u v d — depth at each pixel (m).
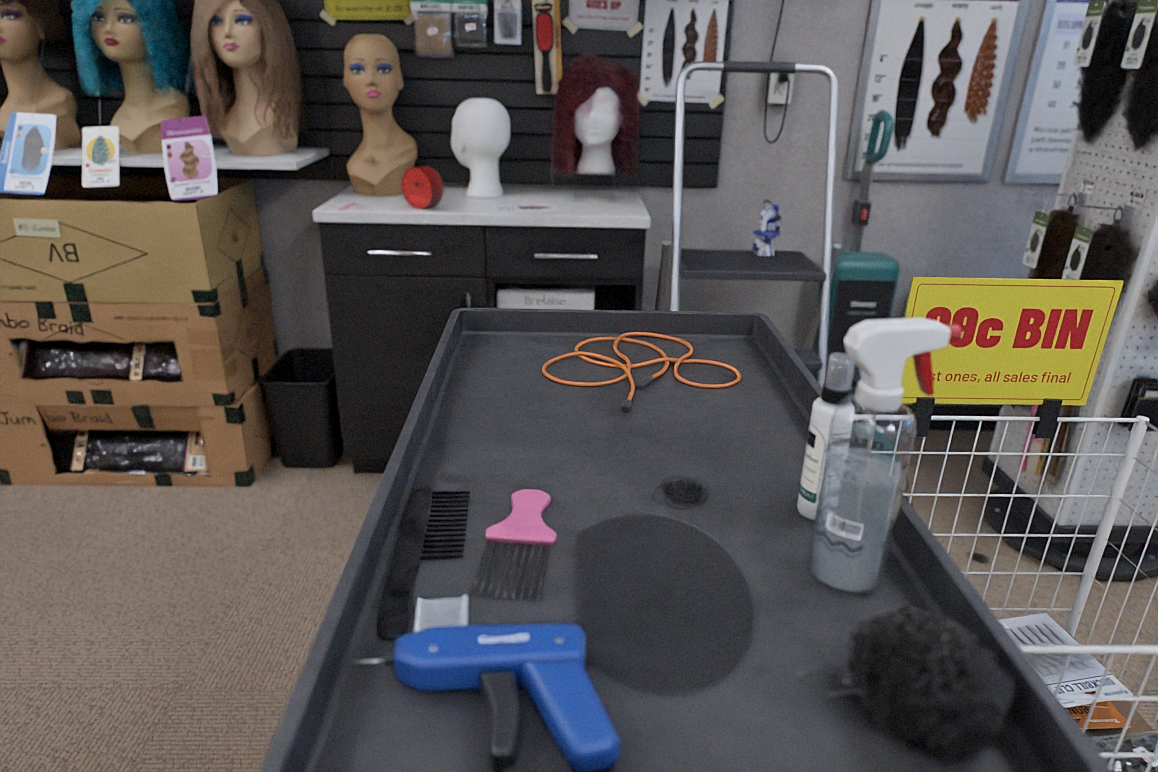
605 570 0.687
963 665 0.511
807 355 2.221
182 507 2.276
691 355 1.176
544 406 0.997
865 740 0.523
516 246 2.125
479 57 2.313
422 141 2.405
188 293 2.139
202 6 2.003
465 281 2.162
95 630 1.797
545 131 2.401
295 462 2.482
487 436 0.917
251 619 1.843
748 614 0.635
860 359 0.592
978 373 1.069
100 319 2.163
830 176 2.167
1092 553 1.193
